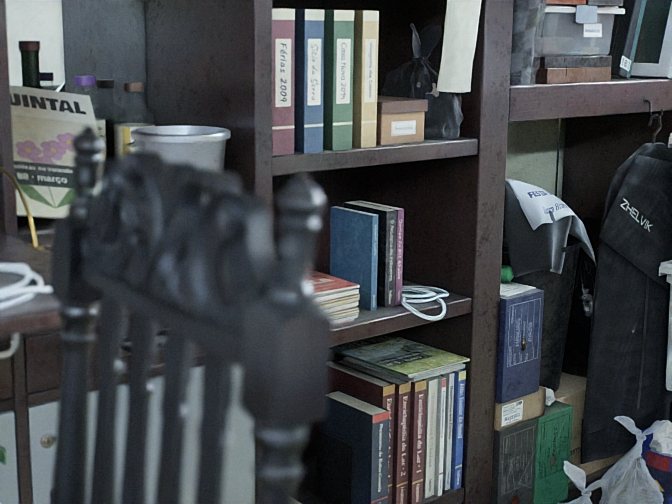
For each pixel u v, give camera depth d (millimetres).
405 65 2321
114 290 856
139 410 826
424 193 2435
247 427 1996
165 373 788
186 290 756
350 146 2070
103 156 1879
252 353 657
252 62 1870
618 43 2711
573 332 2845
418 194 2451
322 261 2540
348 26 2015
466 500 2463
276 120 1941
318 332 648
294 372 643
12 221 1621
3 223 1620
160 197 790
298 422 652
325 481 2373
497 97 2297
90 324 941
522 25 2313
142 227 818
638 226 2629
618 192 2556
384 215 2236
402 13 2415
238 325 703
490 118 2294
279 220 645
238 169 1945
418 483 2358
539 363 2533
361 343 2460
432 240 2435
